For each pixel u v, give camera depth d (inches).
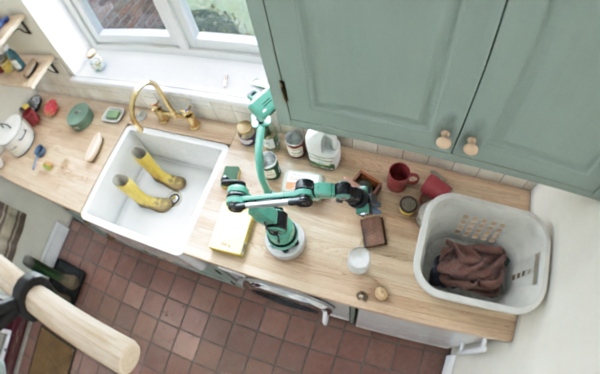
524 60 21.60
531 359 36.91
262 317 84.56
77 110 68.48
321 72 29.95
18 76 60.04
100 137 65.67
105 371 80.48
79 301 89.52
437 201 45.03
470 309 47.54
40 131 71.42
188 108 62.24
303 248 53.59
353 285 50.93
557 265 38.30
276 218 45.75
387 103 30.80
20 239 81.33
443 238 52.31
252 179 59.86
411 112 30.80
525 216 43.02
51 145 68.89
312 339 81.29
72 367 81.02
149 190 72.58
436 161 56.01
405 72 26.92
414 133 33.04
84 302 89.33
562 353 30.07
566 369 27.94
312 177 55.79
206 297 87.71
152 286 90.03
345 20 24.27
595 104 21.81
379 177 57.80
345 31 25.19
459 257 45.49
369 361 77.72
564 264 36.45
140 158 67.79
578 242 34.24
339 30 25.27
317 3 23.62
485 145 31.10
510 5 18.42
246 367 79.51
